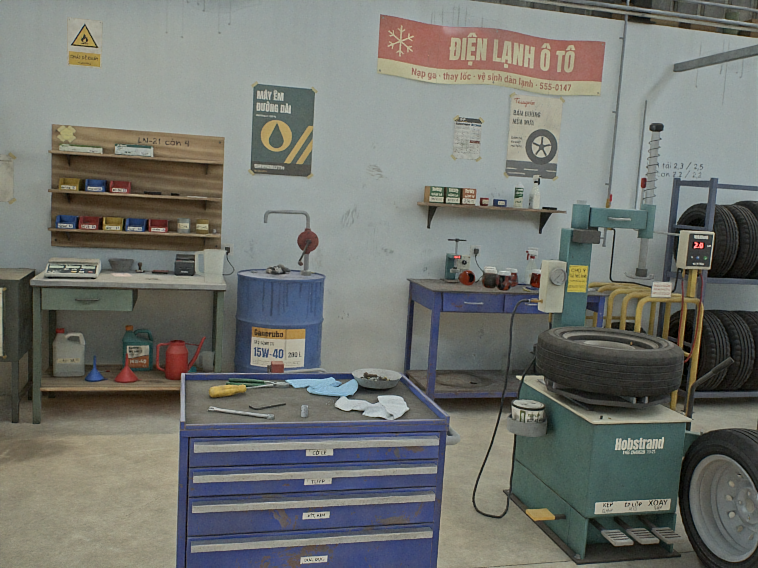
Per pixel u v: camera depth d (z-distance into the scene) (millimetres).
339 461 1897
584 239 3540
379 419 1951
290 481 1871
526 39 5511
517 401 3454
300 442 1838
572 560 3150
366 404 2054
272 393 2131
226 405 1991
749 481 3083
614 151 5773
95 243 4943
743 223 5431
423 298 5190
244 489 1844
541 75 5569
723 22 5829
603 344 3454
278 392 2145
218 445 1787
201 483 1815
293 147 5190
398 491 1949
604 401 3146
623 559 3167
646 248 3794
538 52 5547
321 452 1881
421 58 5334
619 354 3079
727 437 3012
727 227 5368
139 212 4986
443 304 4961
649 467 3161
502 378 5495
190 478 1807
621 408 3271
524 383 3699
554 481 3378
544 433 3389
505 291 5089
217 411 1930
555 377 3228
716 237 5385
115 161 4905
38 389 4405
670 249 5796
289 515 1883
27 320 4601
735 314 5707
